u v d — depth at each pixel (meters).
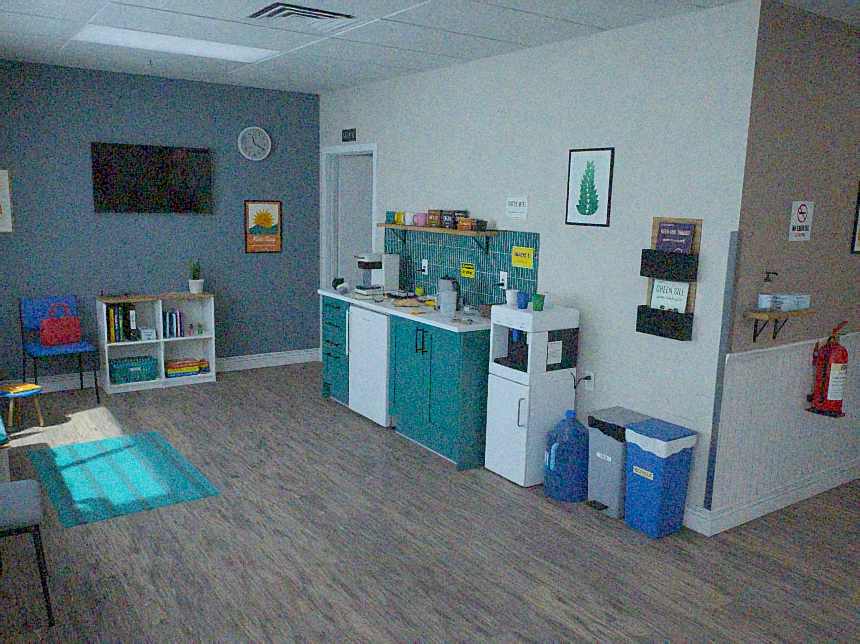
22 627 2.807
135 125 6.060
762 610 3.062
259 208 6.763
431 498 4.100
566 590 3.175
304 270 7.132
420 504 4.017
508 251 4.847
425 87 5.488
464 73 5.087
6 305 5.735
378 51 4.743
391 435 5.153
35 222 5.758
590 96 4.155
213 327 6.387
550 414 4.296
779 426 3.962
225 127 6.481
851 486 4.446
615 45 3.980
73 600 2.998
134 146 6.014
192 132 6.327
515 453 4.301
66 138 5.788
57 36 4.552
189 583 3.150
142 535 3.573
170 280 6.420
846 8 3.419
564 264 4.428
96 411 5.522
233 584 3.151
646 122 3.850
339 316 5.686
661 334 3.784
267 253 6.889
